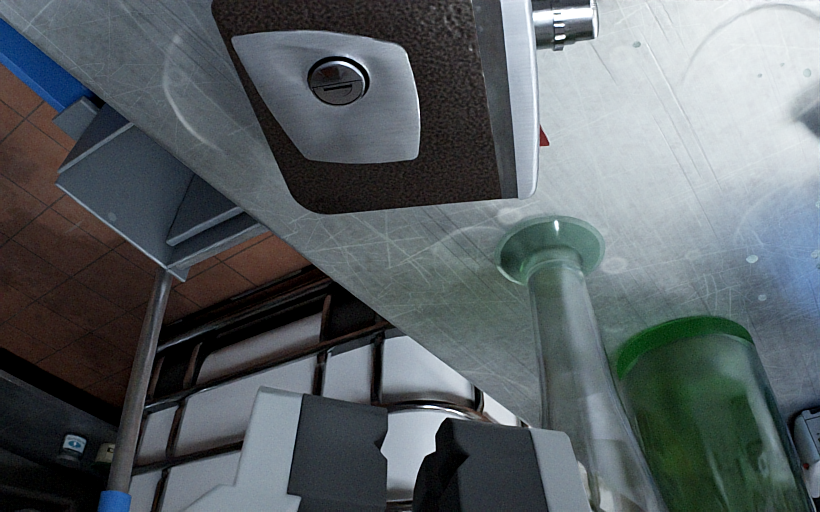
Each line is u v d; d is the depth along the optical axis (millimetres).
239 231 744
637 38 266
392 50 214
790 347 458
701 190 336
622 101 292
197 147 313
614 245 370
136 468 1417
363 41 212
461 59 217
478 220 354
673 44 267
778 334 444
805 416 533
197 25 260
